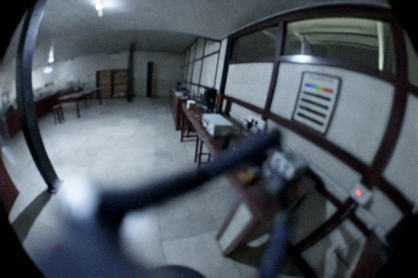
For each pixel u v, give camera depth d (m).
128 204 0.185
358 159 0.437
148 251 0.733
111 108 4.353
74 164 1.326
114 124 3.012
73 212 0.090
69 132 2.074
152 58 6.450
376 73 0.259
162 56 6.616
